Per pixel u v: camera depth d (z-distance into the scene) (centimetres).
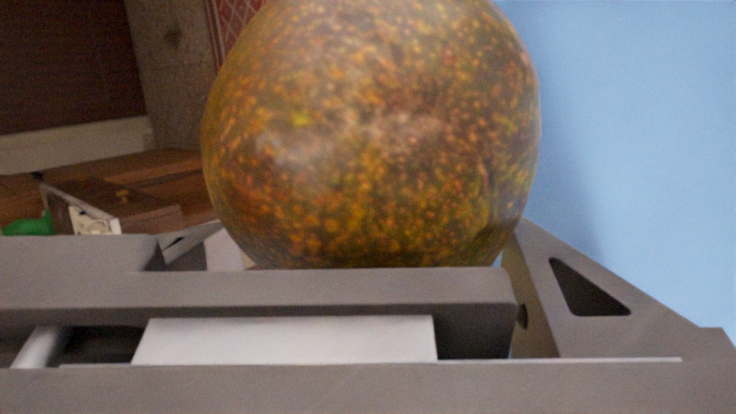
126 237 8.5
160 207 136.7
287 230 8.7
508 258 13.1
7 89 261.2
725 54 32.3
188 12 239.5
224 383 6.3
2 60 258.2
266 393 6.2
